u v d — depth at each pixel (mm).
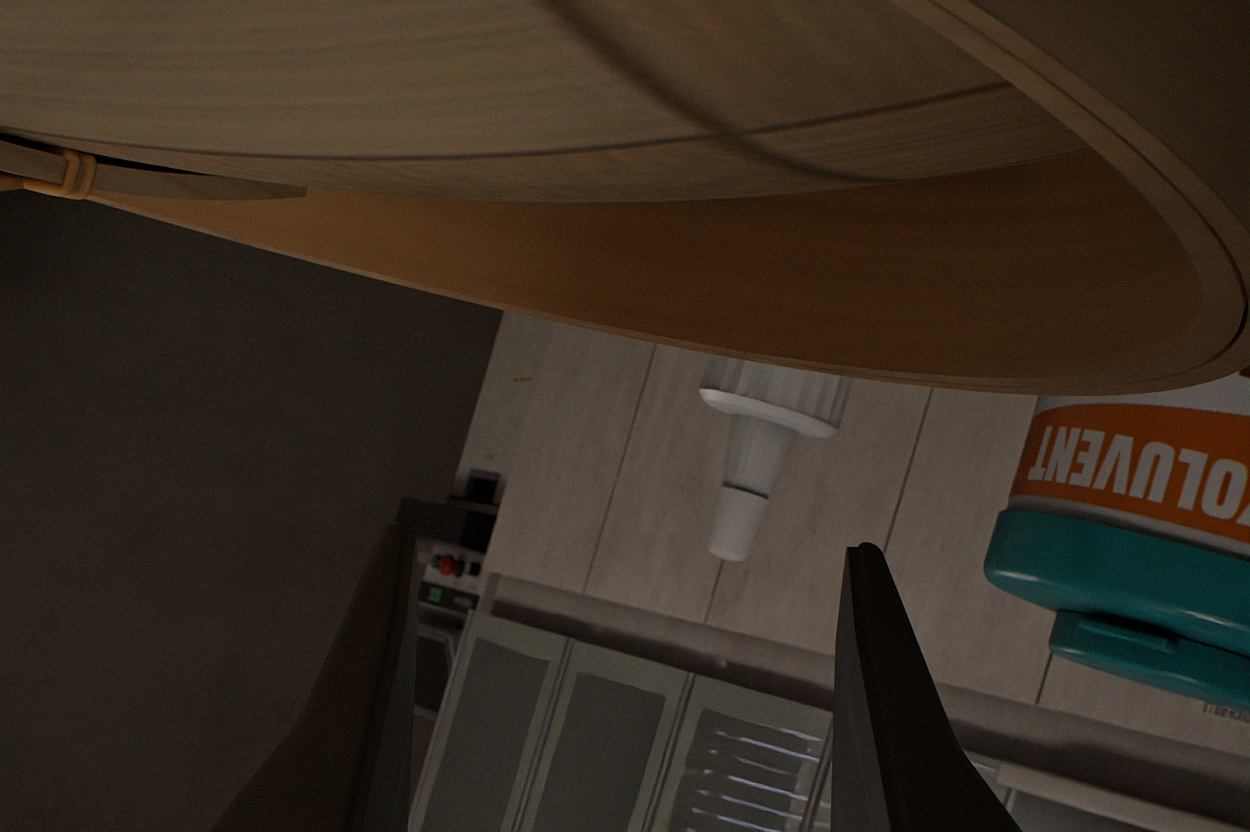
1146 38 156
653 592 3540
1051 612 2746
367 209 344
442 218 340
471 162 231
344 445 5391
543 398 4012
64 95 220
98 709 5260
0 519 5128
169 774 5338
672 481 3570
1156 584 600
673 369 3650
